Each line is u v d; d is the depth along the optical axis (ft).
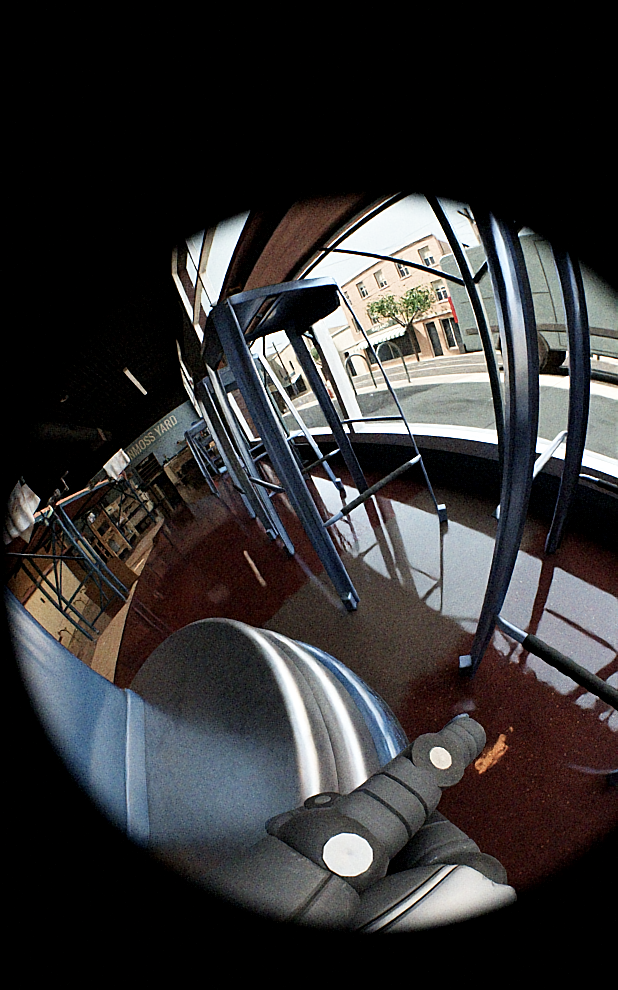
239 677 0.858
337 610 2.186
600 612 1.271
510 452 0.535
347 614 2.119
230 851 0.330
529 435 0.406
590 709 0.909
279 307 1.217
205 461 21.087
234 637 1.028
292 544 3.040
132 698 0.812
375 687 1.584
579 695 1.007
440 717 1.299
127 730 0.636
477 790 0.895
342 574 1.950
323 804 0.263
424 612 1.885
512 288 0.210
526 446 0.428
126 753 0.537
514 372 0.381
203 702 0.807
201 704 0.801
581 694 1.004
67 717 0.334
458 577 2.001
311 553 2.924
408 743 1.145
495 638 1.528
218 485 8.644
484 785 0.902
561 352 8.852
